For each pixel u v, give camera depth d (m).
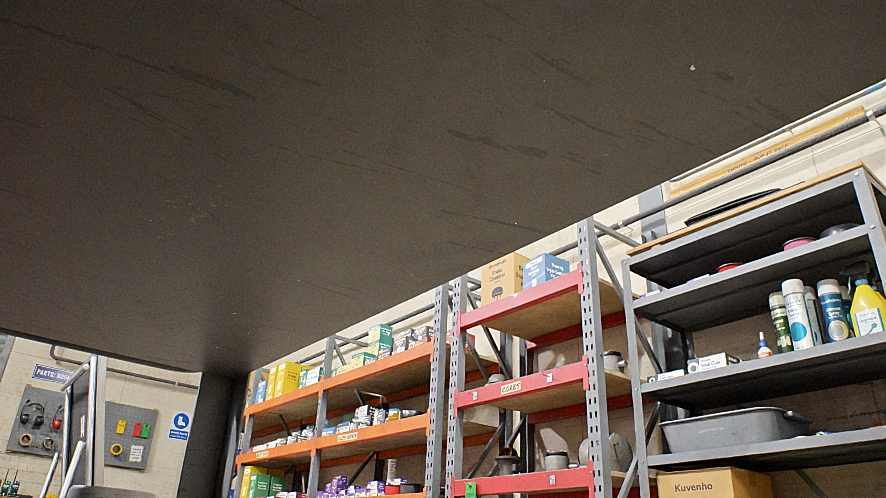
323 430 3.798
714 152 0.239
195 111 0.232
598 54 0.197
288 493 4.239
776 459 2.081
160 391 6.226
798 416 1.917
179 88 0.221
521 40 0.193
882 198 1.955
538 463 3.003
